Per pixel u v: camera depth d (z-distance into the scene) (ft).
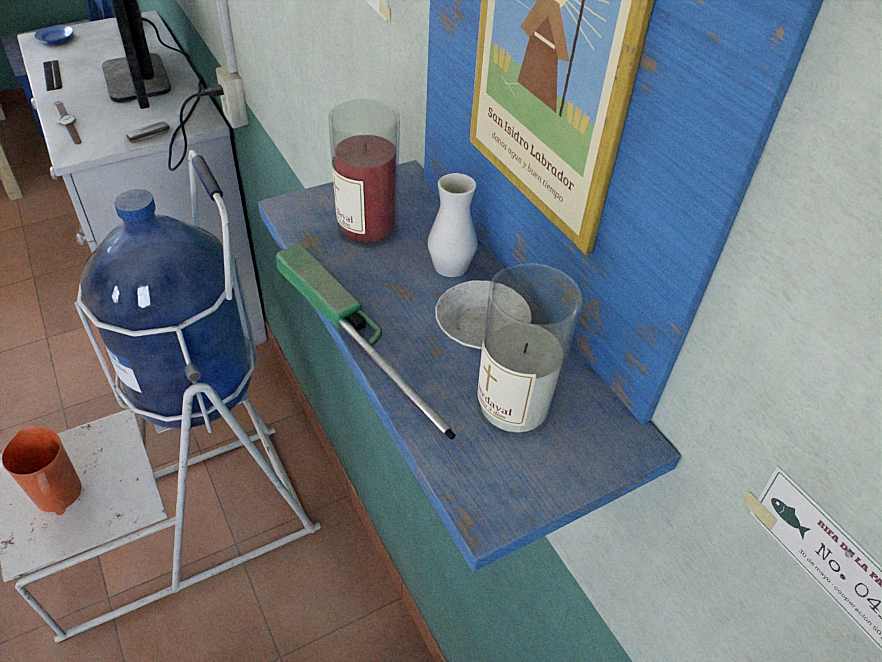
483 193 2.382
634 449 1.946
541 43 1.795
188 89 6.290
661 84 1.518
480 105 2.159
